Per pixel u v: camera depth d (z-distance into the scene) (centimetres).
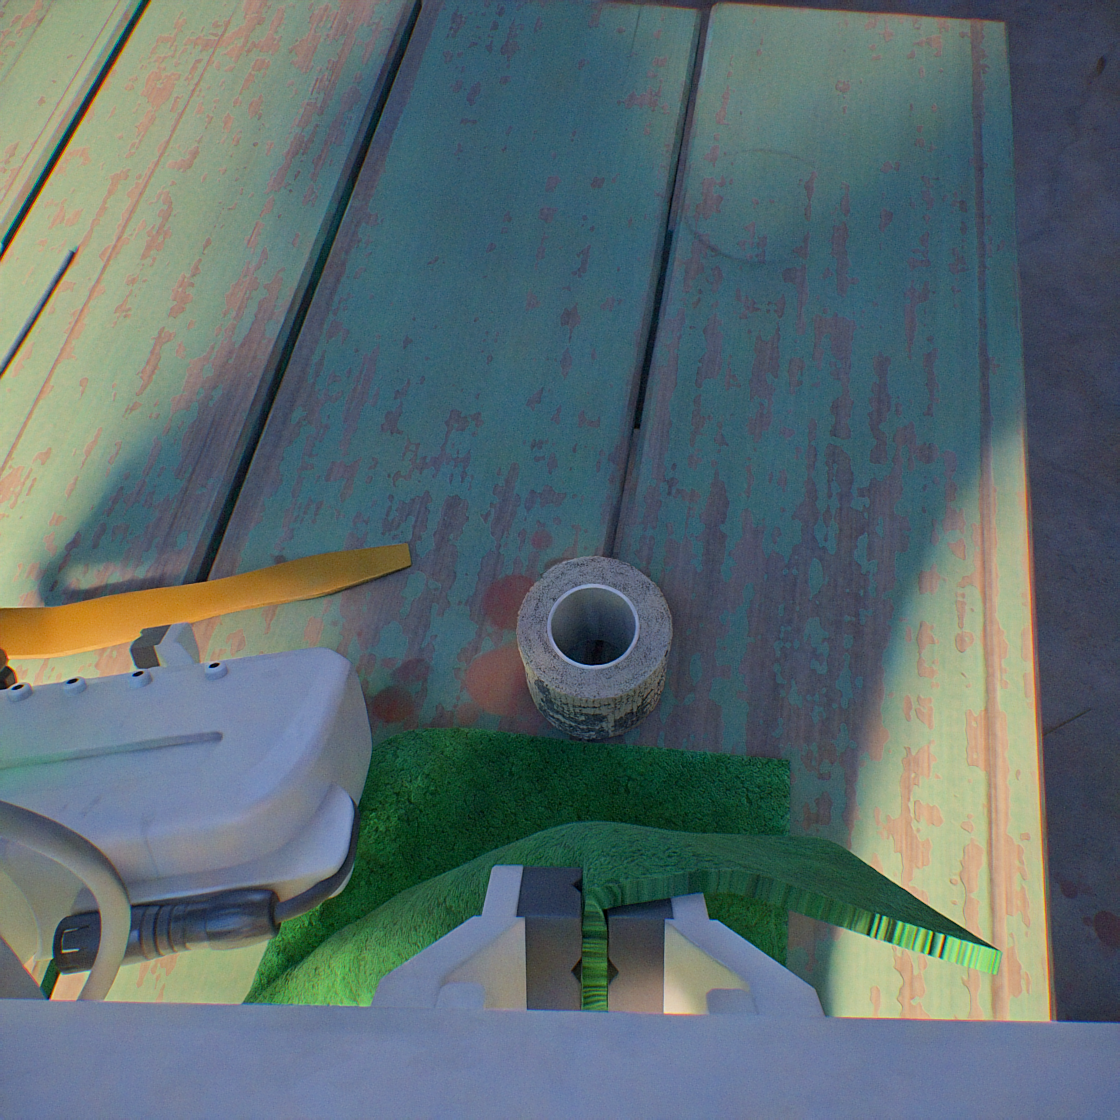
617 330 39.2
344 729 23.3
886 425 36.4
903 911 14.8
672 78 45.9
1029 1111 8.2
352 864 19.9
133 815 19.5
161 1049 9.1
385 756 30.0
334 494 36.4
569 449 36.7
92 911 19.0
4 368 40.0
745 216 41.6
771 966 11.6
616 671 27.2
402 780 29.5
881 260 40.0
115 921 15.6
